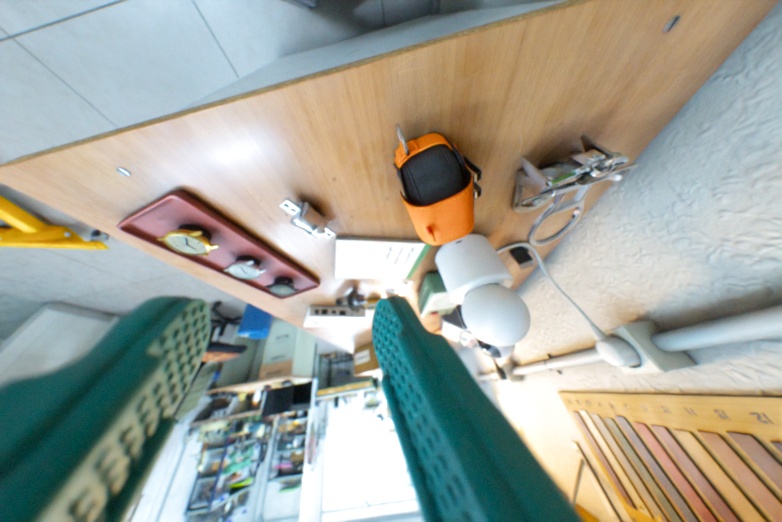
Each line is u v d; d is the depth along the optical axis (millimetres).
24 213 966
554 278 396
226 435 3270
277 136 156
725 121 169
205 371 2001
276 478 3756
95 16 577
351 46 434
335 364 5001
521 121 173
